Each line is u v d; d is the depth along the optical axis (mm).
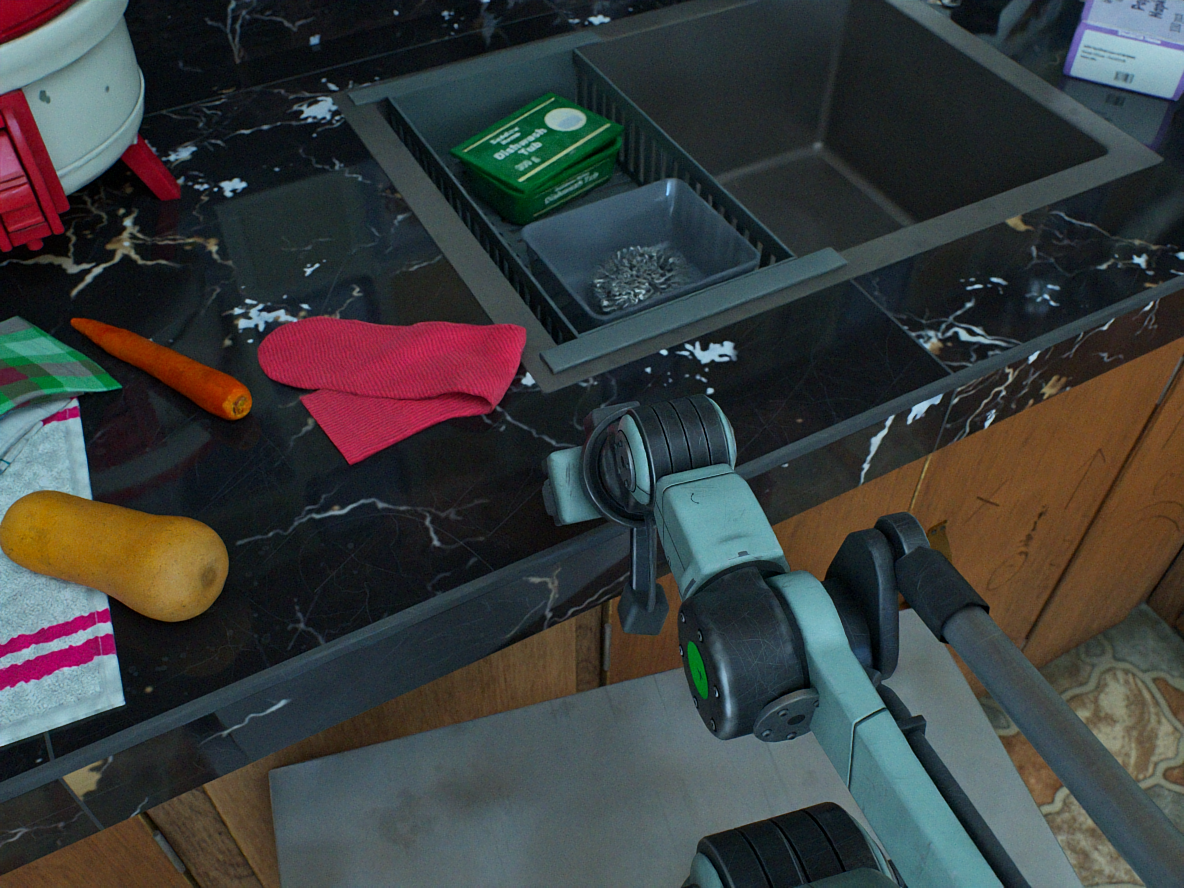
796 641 369
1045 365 799
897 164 1194
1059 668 1473
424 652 648
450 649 660
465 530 659
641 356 759
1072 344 797
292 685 605
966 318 791
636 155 998
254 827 738
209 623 614
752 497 413
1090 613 1403
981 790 668
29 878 649
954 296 807
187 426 714
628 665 849
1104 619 1459
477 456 699
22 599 619
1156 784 1363
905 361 760
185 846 726
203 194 886
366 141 935
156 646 603
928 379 748
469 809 659
